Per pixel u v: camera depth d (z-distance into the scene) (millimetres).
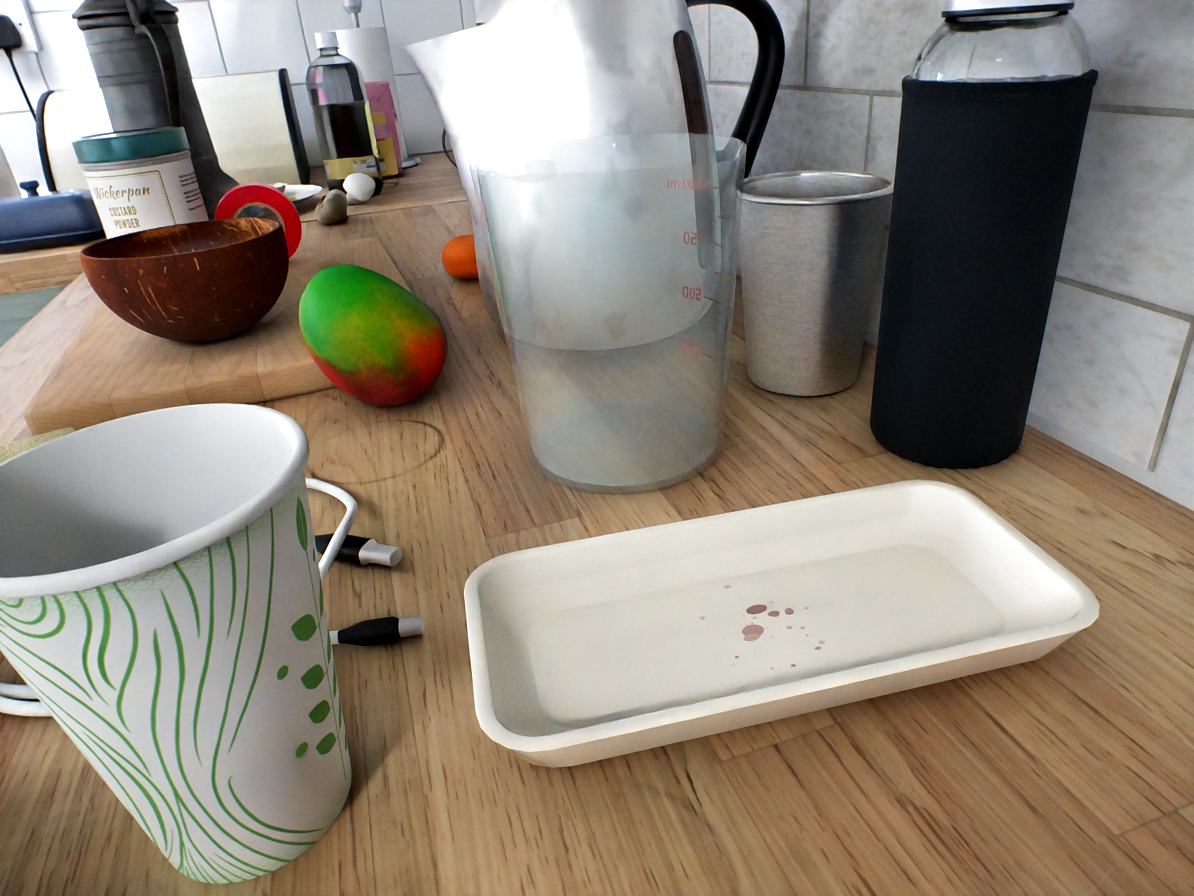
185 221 645
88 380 489
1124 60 311
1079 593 248
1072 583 252
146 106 802
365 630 277
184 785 179
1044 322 335
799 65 525
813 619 271
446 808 219
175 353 523
